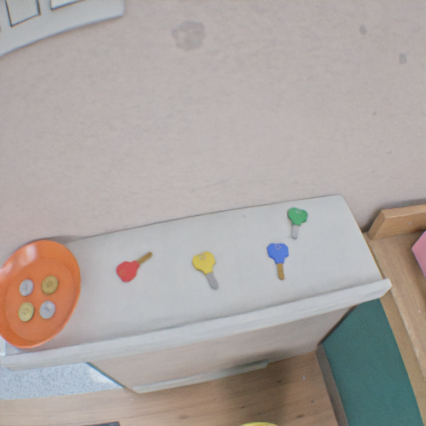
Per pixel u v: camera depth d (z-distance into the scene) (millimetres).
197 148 315
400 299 462
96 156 282
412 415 655
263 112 295
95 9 153
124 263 359
